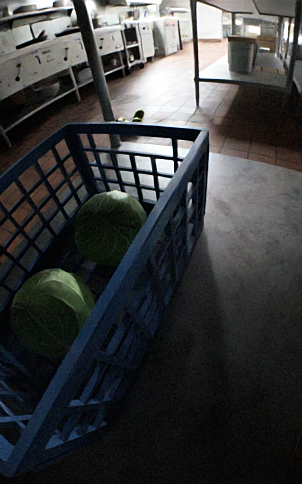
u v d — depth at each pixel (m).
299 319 0.337
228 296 0.391
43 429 0.109
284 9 1.274
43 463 0.113
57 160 0.443
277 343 0.320
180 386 0.305
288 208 0.503
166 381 0.313
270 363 0.302
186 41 7.132
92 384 0.179
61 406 0.126
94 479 0.215
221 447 0.234
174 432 0.260
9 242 0.382
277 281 0.392
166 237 0.278
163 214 0.220
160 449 0.244
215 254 0.453
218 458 0.223
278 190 0.548
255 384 0.286
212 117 1.448
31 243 0.436
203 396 0.290
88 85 2.851
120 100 1.990
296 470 0.296
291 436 0.219
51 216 0.474
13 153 1.598
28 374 0.315
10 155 1.585
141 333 0.292
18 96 1.950
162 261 0.453
